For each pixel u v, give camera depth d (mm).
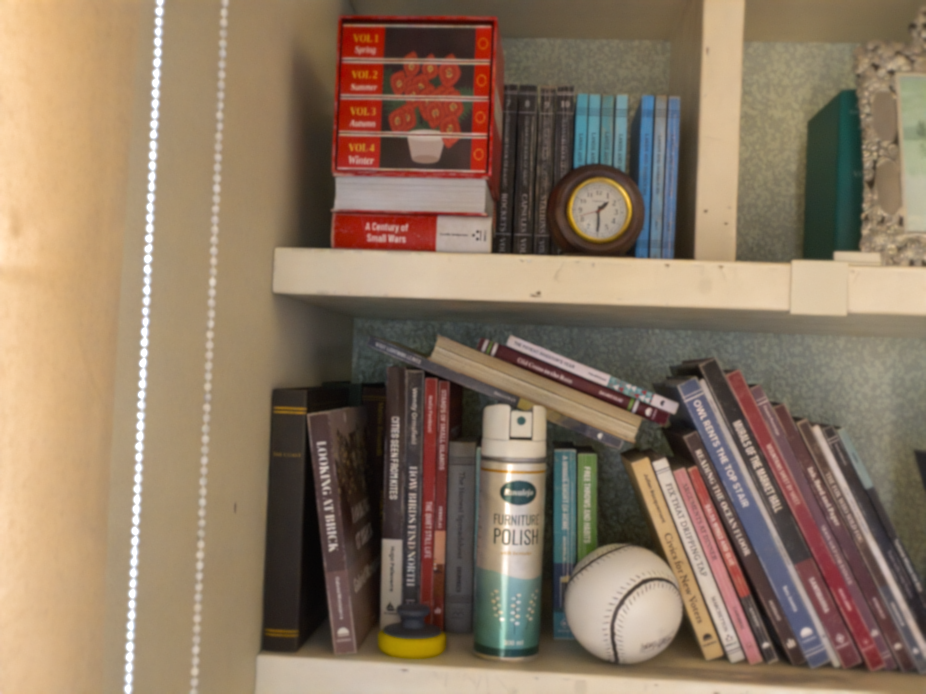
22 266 450
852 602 1028
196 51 770
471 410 1452
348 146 1022
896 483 1409
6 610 448
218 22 819
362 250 1005
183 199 754
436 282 997
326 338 1280
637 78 1447
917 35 1074
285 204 1052
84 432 520
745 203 1432
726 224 1137
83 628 529
